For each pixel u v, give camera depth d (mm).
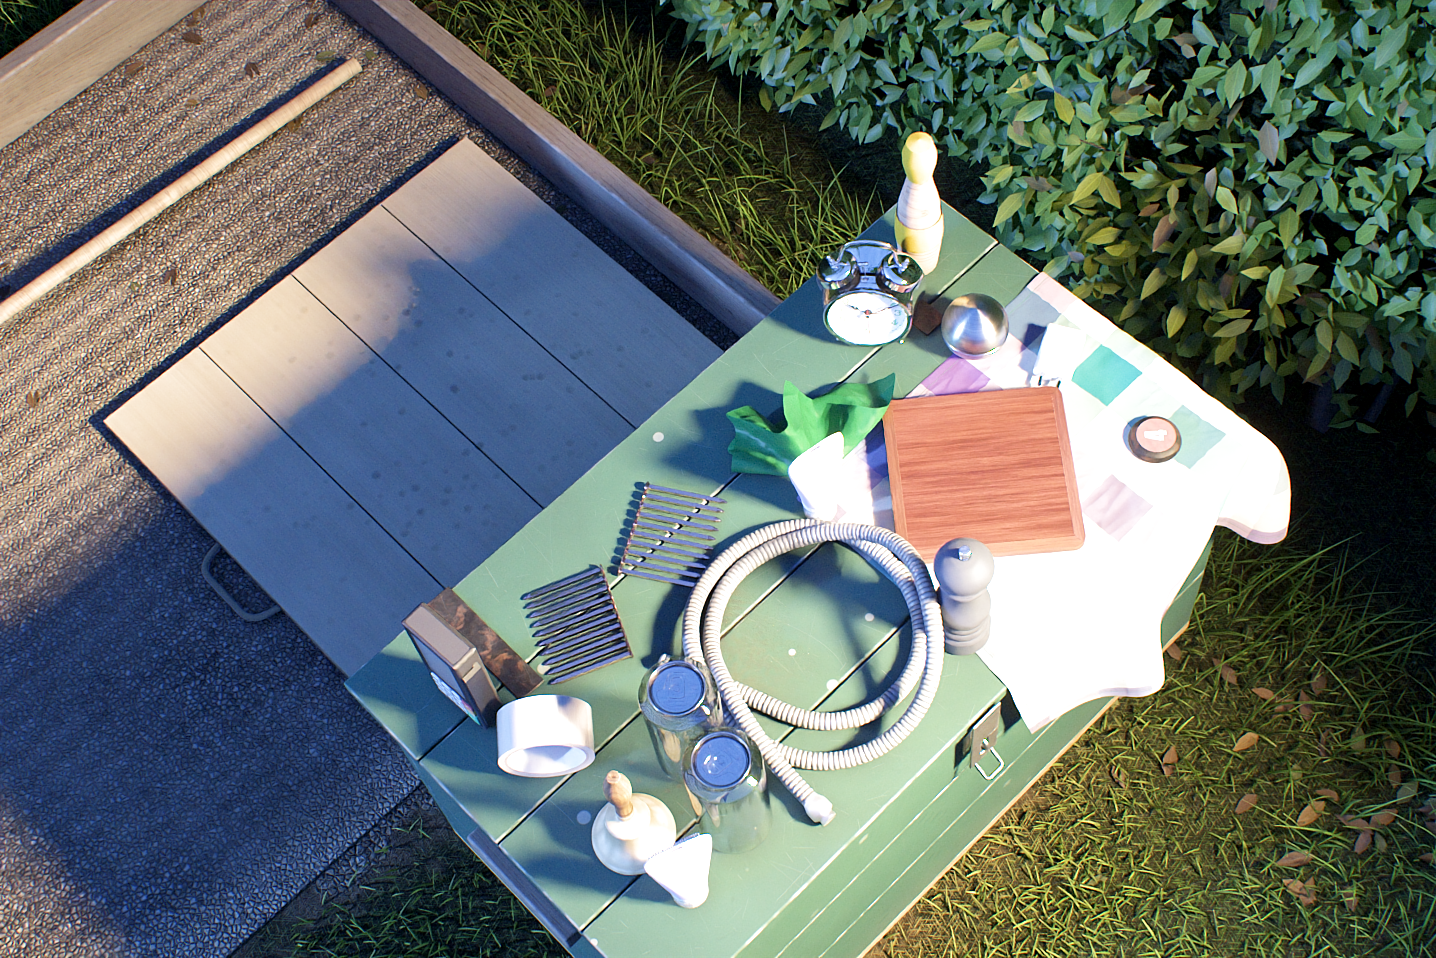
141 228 3025
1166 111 2413
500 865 2040
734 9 2820
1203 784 2459
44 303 2972
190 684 2644
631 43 3125
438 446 2757
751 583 2025
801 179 2966
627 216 2843
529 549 2067
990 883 2422
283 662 2647
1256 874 2399
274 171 3056
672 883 1796
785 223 2930
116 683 2654
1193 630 2559
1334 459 2662
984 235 2208
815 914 2015
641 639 2005
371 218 2960
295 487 2745
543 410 2770
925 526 2014
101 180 3078
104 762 2600
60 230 3037
